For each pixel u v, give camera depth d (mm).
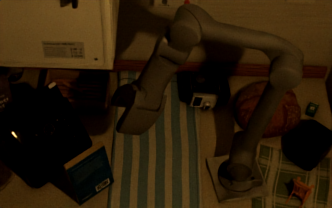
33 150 1482
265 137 1658
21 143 1462
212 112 1730
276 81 1212
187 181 1574
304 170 1613
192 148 1641
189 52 1229
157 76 1267
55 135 1556
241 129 1695
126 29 1692
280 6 1617
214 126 1698
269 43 1176
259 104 1322
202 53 1767
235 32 1176
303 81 1819
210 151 1643
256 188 1561
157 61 1254
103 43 1178
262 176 1585
